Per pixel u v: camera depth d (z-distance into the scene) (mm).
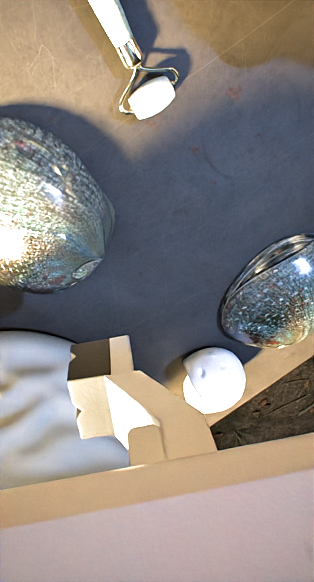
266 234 278
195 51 193
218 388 315
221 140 225
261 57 202
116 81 192
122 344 87
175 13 180
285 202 265
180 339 326
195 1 179
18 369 238
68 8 169
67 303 272
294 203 267
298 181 257
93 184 213
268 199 260
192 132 218
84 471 201
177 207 246
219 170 237
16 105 188
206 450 56
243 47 197
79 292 269
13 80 181
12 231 193
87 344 89
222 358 322
